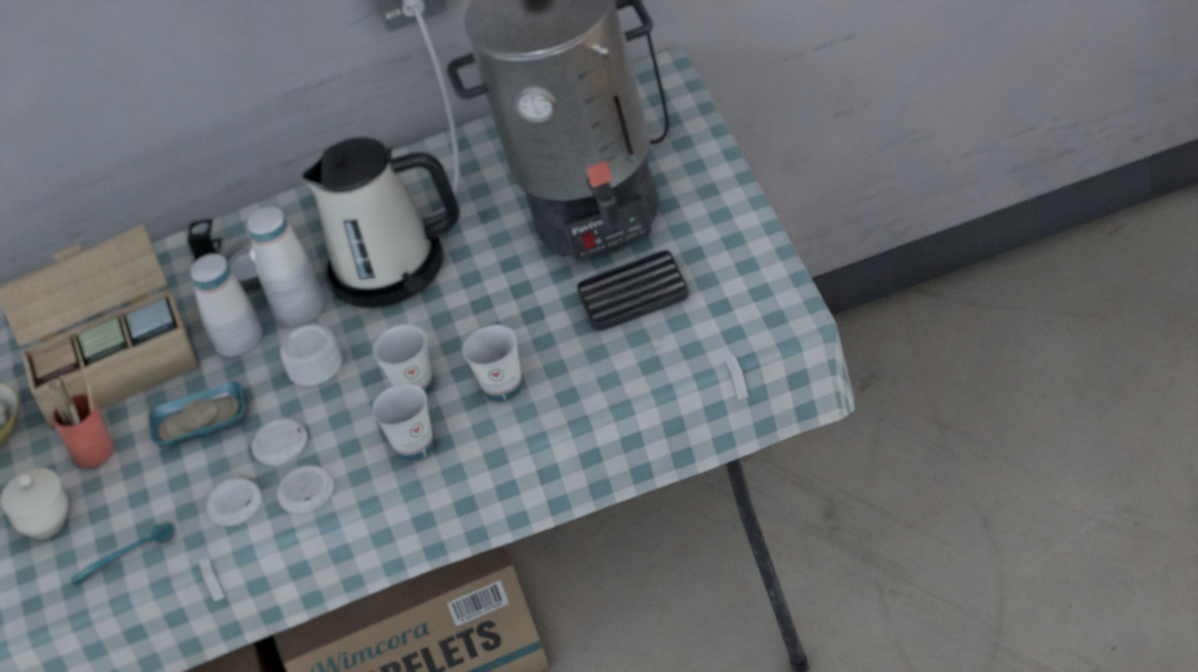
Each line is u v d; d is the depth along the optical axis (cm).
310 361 424.7
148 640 410.8
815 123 496.8
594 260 436.0
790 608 485.3
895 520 494.5
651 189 435.3
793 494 501.7
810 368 421.4
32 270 457.6
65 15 426.9
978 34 495.7
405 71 458.4
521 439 413.8
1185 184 537.3
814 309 422.1
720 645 482.3
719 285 428.4
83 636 405.6
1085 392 507.4
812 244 516.0
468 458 412.9
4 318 449.4
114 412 430.8
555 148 416.4
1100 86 513.9
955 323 522.9
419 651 469.2
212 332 431.8
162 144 450.4
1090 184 529.3
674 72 462.6
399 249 432.0
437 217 448.1
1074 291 523.9
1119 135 523.7
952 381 513.7
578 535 502.9
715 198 441.1
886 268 525.9
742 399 420.7
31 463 426.5
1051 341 516.6
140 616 407.1
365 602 464.3
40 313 429.2
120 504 417.8
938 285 529.9
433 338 430.3
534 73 405.6
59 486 412.1
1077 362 512.3
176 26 436.1
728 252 432.8
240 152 457.3
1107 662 468.3
